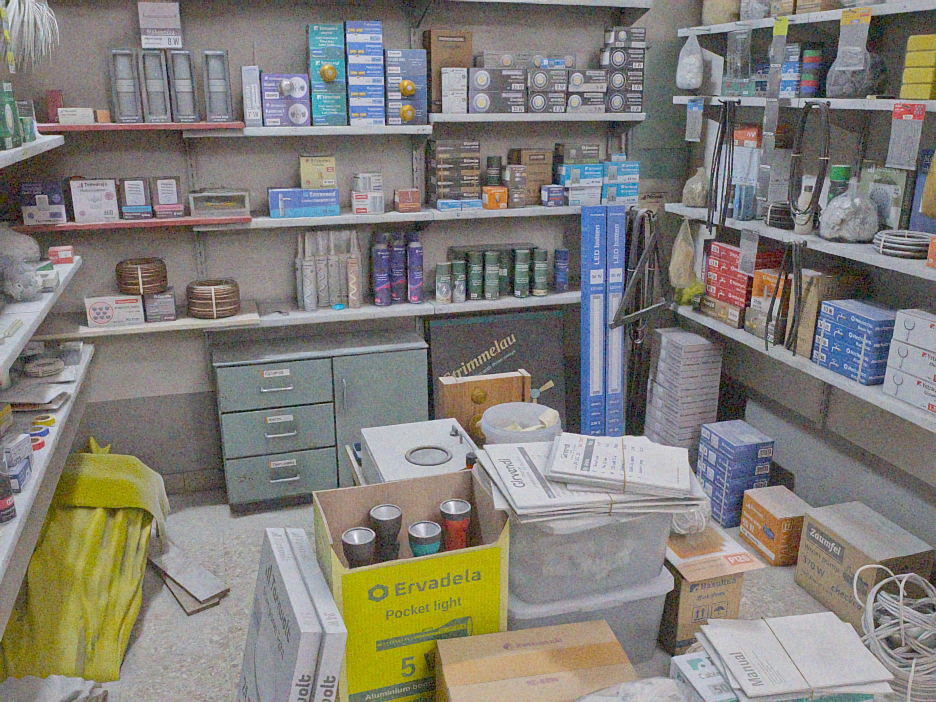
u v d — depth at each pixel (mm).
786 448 3464
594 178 3552
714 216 3300
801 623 1190
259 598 1338
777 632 1170
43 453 2160
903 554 2660
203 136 3007
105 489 2829
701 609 1398
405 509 1355
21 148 2194
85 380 2951
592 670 1156
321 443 3489
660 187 3965
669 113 3837
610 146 3802
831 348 2781
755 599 2932
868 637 2274
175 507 3569
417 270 3462
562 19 3576
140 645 2677
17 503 1897
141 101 3178
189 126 2937
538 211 3492
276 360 3319
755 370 3620
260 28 3227
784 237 2904
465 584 1239
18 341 1969
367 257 3635
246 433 3376
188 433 3631
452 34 3298
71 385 2660
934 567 2768
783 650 1132
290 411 3404
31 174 3139
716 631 1173
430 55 3306
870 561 2658
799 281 2794
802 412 3346
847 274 2857
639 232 3613
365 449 2095
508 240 3811
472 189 3464
